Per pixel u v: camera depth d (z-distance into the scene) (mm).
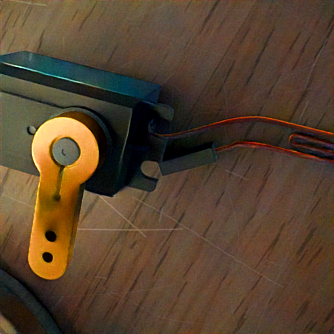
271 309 173
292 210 169
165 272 173
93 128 119
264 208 169
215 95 165
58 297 175
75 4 163
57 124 117
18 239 173
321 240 170
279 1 162
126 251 172
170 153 167
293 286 172
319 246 170
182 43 164
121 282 174
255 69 164
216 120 166
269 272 171
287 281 172
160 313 174
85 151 118
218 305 173
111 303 175
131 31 164
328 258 170
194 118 166
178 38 164
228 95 165
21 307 160
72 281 174
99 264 173
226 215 170
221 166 168
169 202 170
